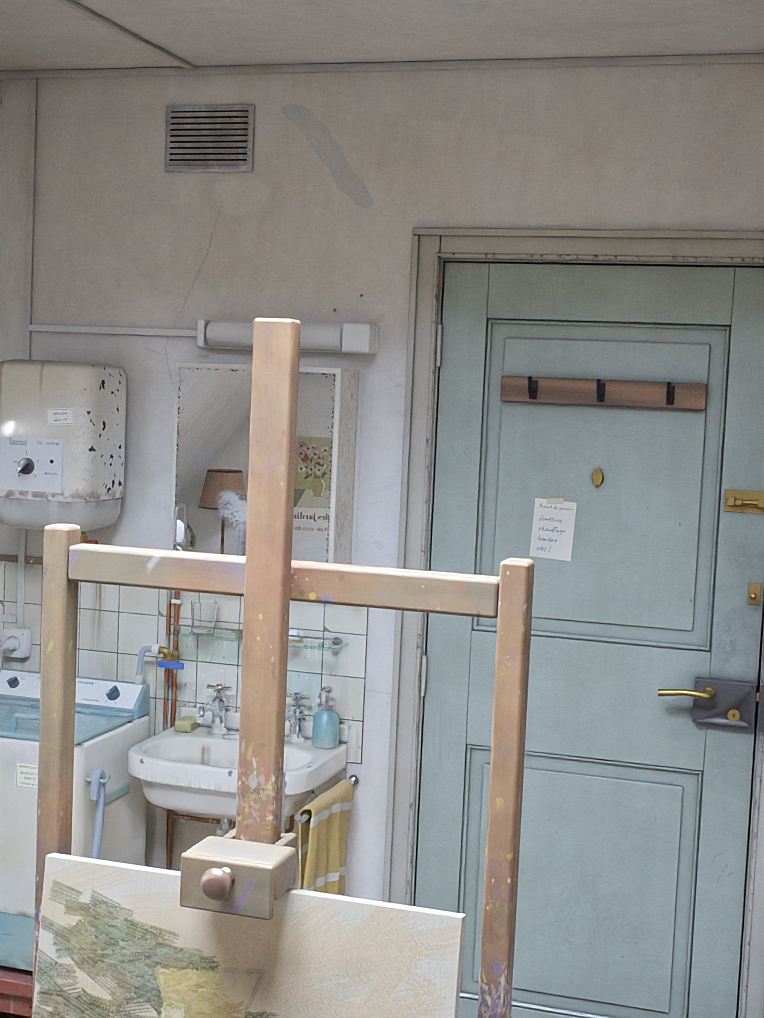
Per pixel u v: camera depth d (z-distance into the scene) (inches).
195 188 146.70
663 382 133.97
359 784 145.77
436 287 139.58
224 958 59.89
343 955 58.47
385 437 142.64
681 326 133.87
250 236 145.33
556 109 135.77
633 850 138.40
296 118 143.08
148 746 141.25
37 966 62.26
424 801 143.91
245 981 59.58
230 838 60.62
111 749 139.84
